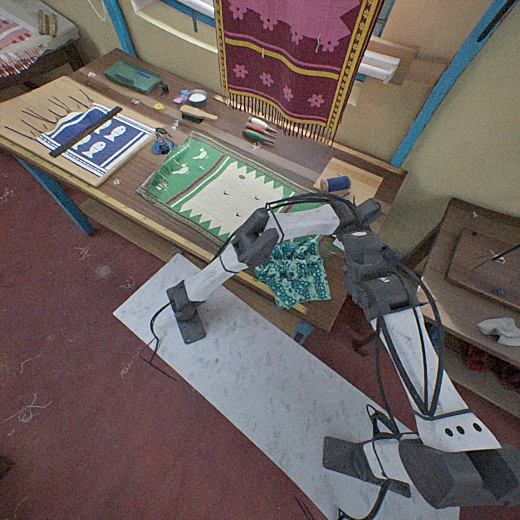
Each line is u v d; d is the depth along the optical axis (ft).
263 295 3.380
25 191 7.313
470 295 3.629
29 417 5.068
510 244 3.892
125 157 4.243
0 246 6.570
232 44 3.304
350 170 4.301
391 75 3.440
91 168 4.119
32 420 5.048
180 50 5.086
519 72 3.313
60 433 4.954
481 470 1.413
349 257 1.805
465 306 3.558
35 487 4.702
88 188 4.022
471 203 4.402
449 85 3.396
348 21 2.655
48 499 4.639
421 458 1.411
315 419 2.683
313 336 5.780
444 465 1.274
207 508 4.537
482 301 3.596
